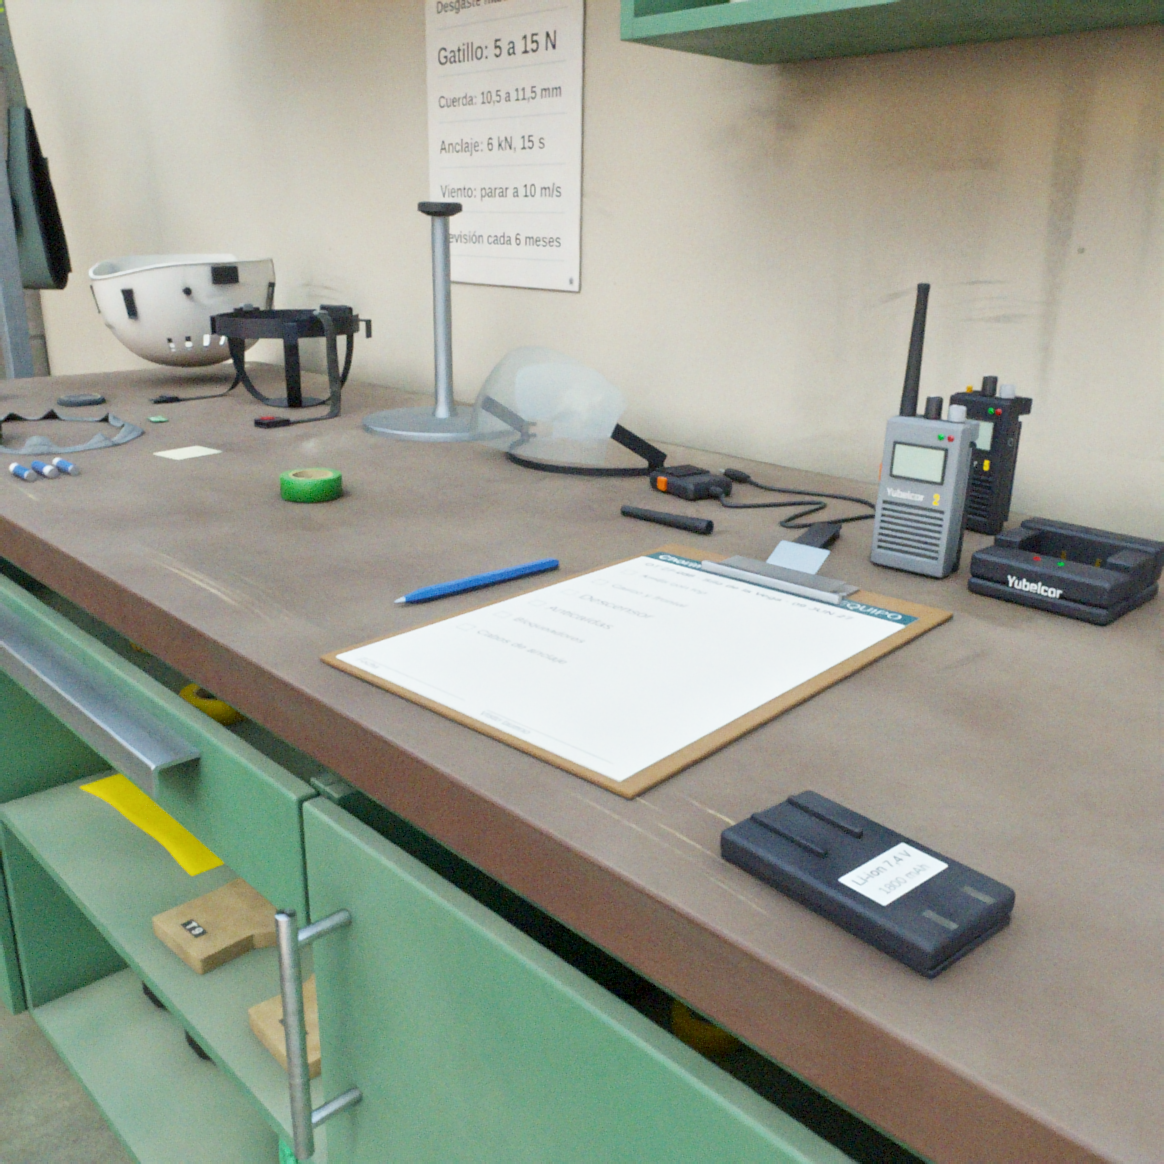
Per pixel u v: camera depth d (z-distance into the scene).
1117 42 0.867
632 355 1.309
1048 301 0.947
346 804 0.654
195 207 2.013
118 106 2.153
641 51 1.205
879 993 0.362
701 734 0.532
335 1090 0.697
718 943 0.390
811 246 1.103
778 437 1.181
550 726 0.537
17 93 1.835
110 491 0.997
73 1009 1.353
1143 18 0.805
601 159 1.280
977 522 0.909
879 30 0.874
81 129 2.300
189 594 0.730
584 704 0.563
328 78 1.633
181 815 0.790
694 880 0.422
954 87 0.967
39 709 1.269
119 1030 1.320
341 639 0.657
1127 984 0.368
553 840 0.453
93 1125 1.379
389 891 0.591
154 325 1.544
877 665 0.633
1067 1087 0.323
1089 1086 0.324
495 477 1.080
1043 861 0.439
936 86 0.978
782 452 1.182
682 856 0.438
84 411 1.398
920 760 0.521
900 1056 0.345
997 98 0.942
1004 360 0.985
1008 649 0.661
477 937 0.536
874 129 1.029
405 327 1.625
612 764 0.501
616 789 0.483
